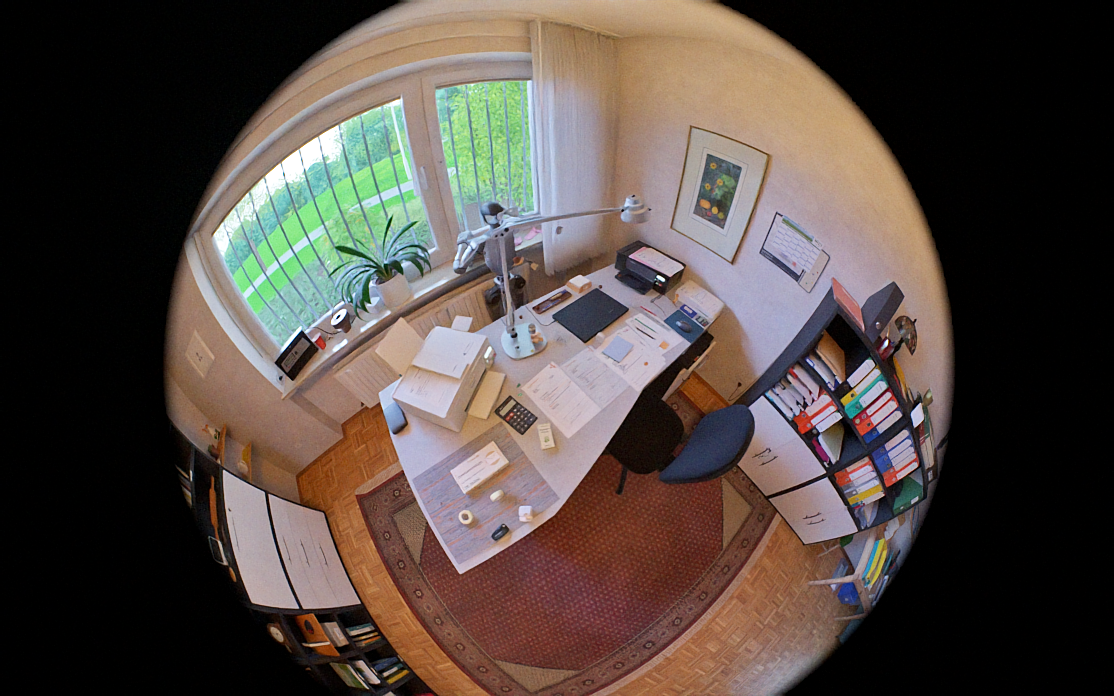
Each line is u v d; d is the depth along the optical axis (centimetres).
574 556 129.4
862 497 49.4
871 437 48.0
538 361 124.4
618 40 54.1
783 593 79.2
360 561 109.3
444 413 89.7
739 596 93.4
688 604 99.5
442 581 113.4
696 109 73.3
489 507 84.7
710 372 190.1
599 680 66.2
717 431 91.2
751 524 126.8
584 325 134.9
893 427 32.3
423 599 102.1
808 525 95.7
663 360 123.8
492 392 110.7
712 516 136.8
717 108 63.3
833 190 41.4
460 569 69.2
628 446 122.4
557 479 91.9
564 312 140.9
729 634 72.7
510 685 62.2
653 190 140.8
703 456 83.1
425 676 53.2
